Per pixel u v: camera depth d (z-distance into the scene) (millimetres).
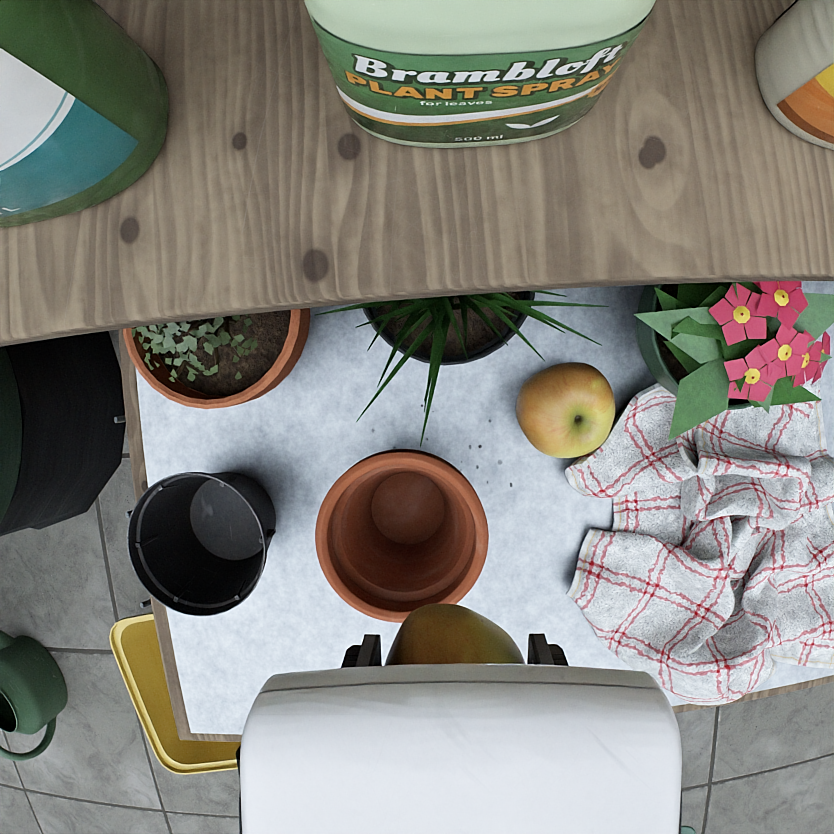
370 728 87
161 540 477
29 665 1357
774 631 503
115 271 211
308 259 210
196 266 211
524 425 461
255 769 86
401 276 210
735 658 464
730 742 1444
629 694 91
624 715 88
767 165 204
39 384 1094
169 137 207
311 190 208
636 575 509
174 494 481
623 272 209
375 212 208
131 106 172
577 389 444
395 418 516
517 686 92
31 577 1433
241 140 207
